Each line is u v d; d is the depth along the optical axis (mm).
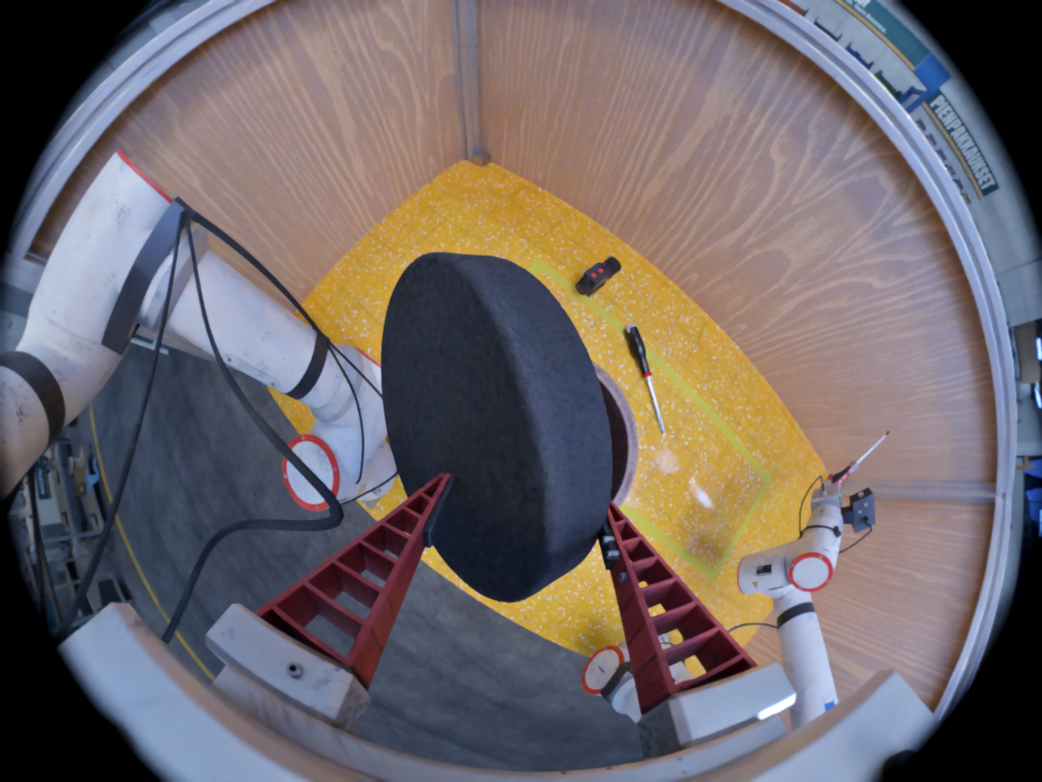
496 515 85
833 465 607
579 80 353
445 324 92
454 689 1067
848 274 280
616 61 276
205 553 66
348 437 382
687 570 579
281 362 258
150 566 823
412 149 556
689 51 190
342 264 647
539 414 67
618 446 443
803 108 148
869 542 368
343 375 346
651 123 363
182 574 919
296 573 1122
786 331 507
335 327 619
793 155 223
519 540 78
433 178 708
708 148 333
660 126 357
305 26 118
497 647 1153
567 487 69
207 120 125
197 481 1116
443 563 553
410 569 61
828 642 281
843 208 212
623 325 666
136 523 877
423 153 596
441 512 83
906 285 175
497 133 607
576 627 541
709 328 686
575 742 989
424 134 540
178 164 130
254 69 122
